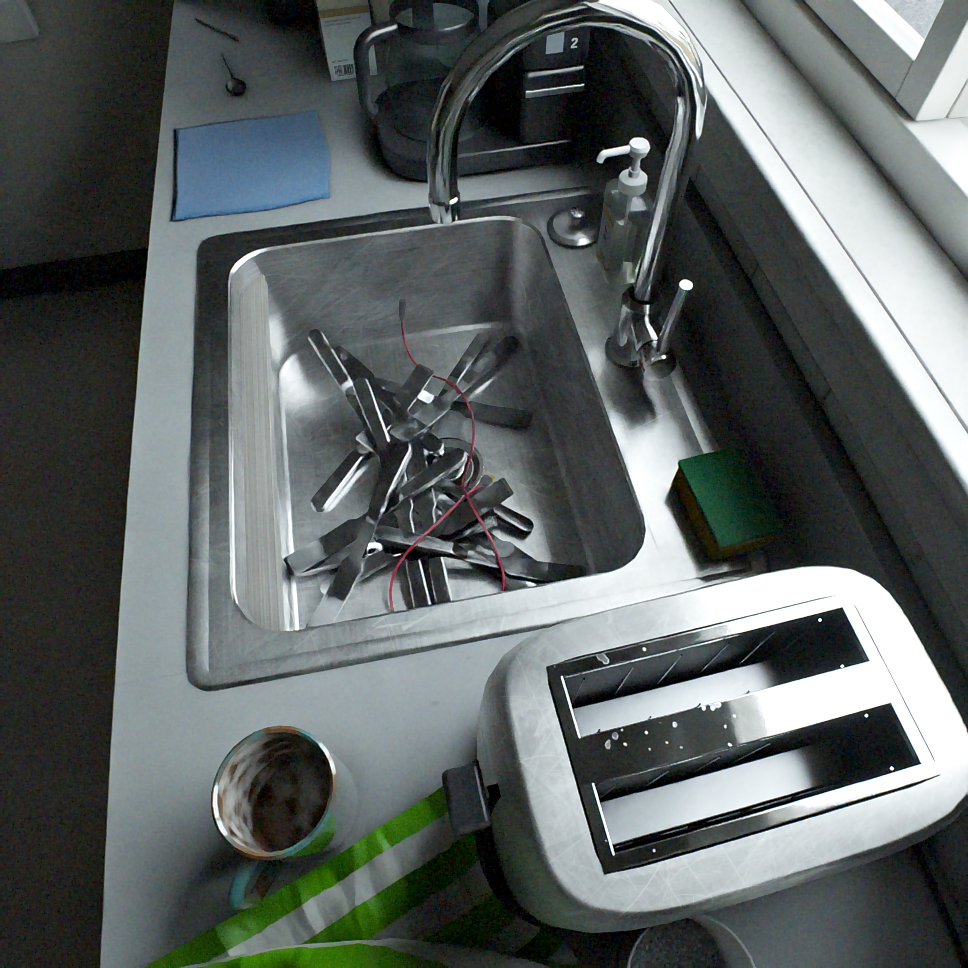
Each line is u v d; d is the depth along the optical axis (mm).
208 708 550
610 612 393
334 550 787
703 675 464
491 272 917
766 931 470
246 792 482
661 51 456
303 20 1111
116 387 1873
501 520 814
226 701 552
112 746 534
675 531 628
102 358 1926
